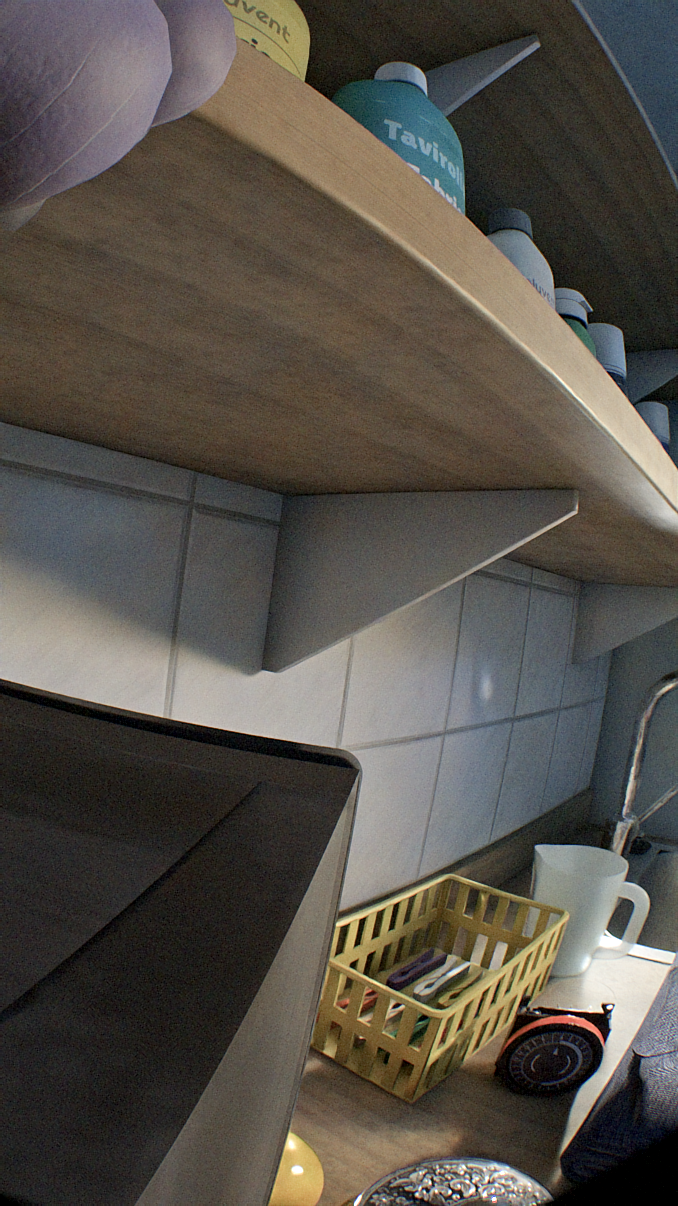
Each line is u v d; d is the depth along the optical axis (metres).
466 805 0.586
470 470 0.260
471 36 0.303
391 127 0.259
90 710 0.141
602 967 0.430
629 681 0.874
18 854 0.058
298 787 0.101
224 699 0.368
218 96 0.071
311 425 0.226
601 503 0.281
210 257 0.112
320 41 0.335
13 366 0.187
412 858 0.523
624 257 0.532
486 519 0.292
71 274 0.122
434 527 0.313
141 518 0.326
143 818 0.077
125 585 0.321
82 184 0.087
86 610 0.306
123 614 0.321
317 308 0.130
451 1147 0.224
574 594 0.758
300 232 0.100
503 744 0.633
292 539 0.384
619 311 0.647
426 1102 0.272
